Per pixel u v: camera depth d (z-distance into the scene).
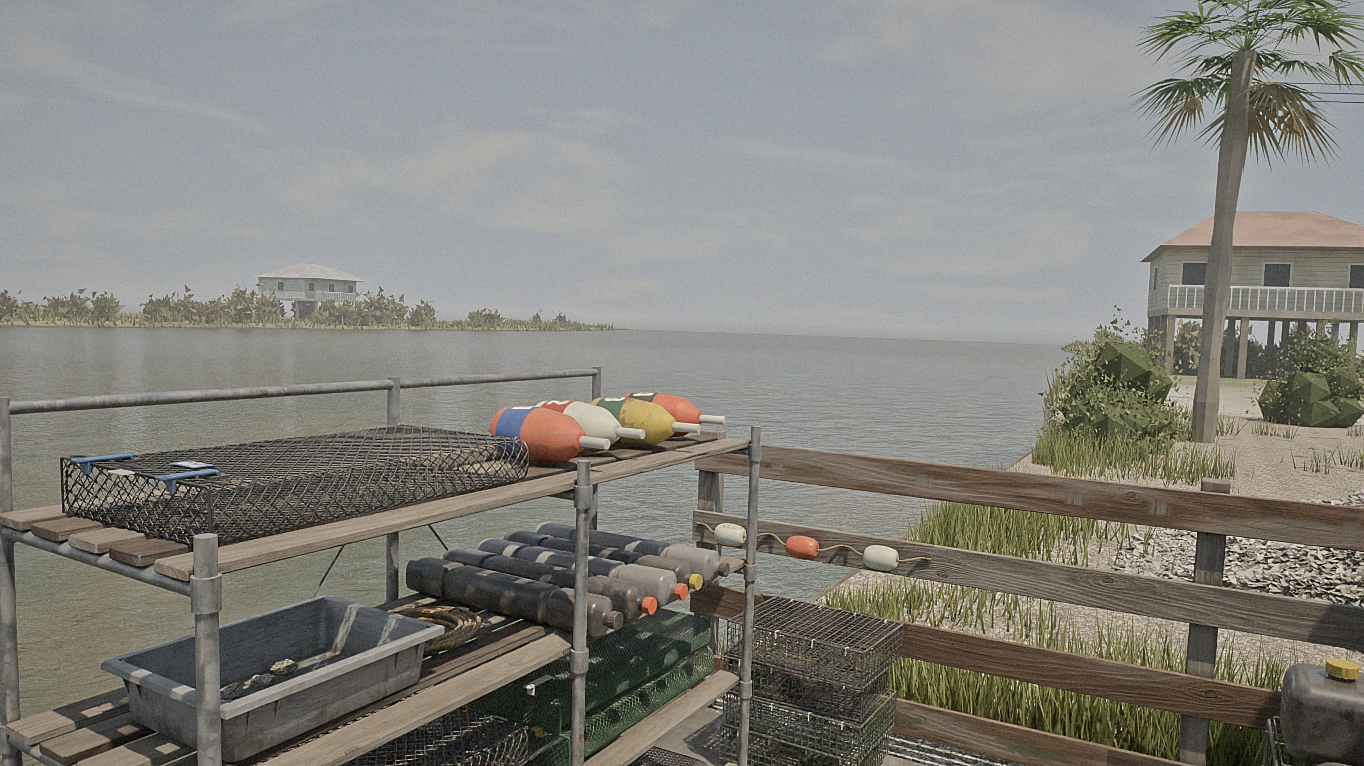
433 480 2.101
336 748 1.634
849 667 3.691
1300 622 2.952
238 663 1.908
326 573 2.332
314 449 1.902
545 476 2.279
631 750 2.515
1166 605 3.151
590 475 2.258
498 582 2.394
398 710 1.803
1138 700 3.208
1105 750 3.270
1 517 1.622
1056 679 3.345
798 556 3.741
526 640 2.254
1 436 1.636
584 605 2.179
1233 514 3.037
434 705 1.833
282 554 1.480
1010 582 3.412
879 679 3.492
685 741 3.767
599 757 2.468
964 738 3.524
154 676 1.622
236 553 1.436
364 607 2.053
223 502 1.792
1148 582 3.177
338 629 2.076
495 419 2.425
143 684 1.616
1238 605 3.040
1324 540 2.909
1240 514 3.026
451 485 1.918
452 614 2.292
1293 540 2.953
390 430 2.240
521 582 2.381
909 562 3.602
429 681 1.970
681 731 3.859
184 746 1.619
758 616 3.943
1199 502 3.086
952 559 3.517
